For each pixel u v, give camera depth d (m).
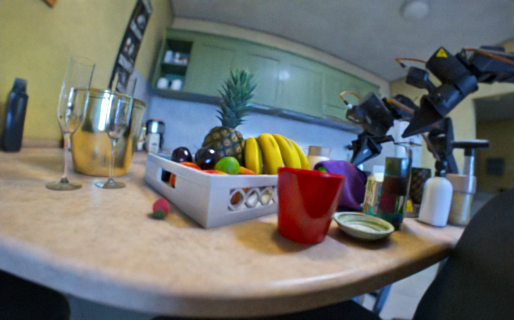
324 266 0.155
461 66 0.219
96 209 0.188
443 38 1.279
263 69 1.790
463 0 0.789
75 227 0.133
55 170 0.291
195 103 1.976
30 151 0.400
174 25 1.891
